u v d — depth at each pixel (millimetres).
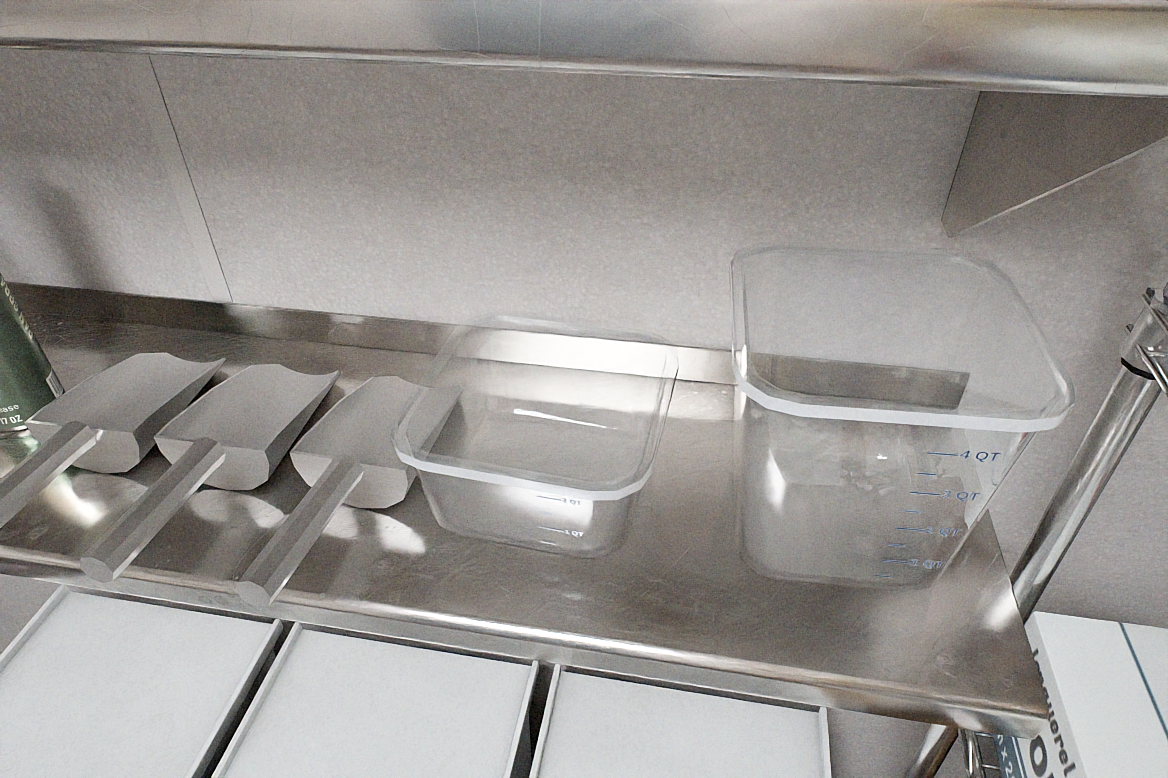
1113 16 245
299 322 778
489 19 280
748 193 615
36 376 680
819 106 565
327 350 780
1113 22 246
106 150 701
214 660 1050
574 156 623
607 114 597
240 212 716
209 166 692
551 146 621
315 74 620
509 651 538
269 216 713
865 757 1094
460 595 546
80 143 702
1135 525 750
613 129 604
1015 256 607
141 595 584
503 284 712
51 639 1079
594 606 537
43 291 817
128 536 509
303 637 1076
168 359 757
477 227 680
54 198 746
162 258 767
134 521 519
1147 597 806
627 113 594
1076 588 816
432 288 729
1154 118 316
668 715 980
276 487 631
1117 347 639
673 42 273
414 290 735
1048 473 731
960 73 263
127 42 312
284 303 774
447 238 692
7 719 988
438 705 995
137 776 929
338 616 551
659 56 277
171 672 1037
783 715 978
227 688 1017
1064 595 826
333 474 559
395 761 939
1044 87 262
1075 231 587
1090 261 599
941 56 261
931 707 488
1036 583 614
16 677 1034
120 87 659
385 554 576
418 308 747
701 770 926
